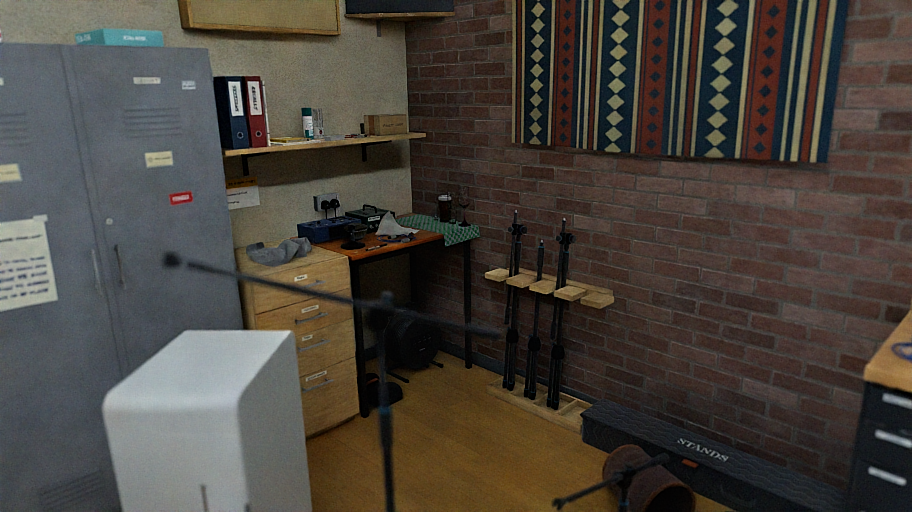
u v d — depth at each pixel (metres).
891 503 1.749
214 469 1.706
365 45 3.485
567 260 3.078
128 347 2.395
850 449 2.392
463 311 3.825
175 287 2.483
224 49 2.930
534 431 3.082
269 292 2.689
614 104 2.743
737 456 2.590
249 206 3.166
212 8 2.765
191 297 2.537
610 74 2.725
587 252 3.070
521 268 3.393
